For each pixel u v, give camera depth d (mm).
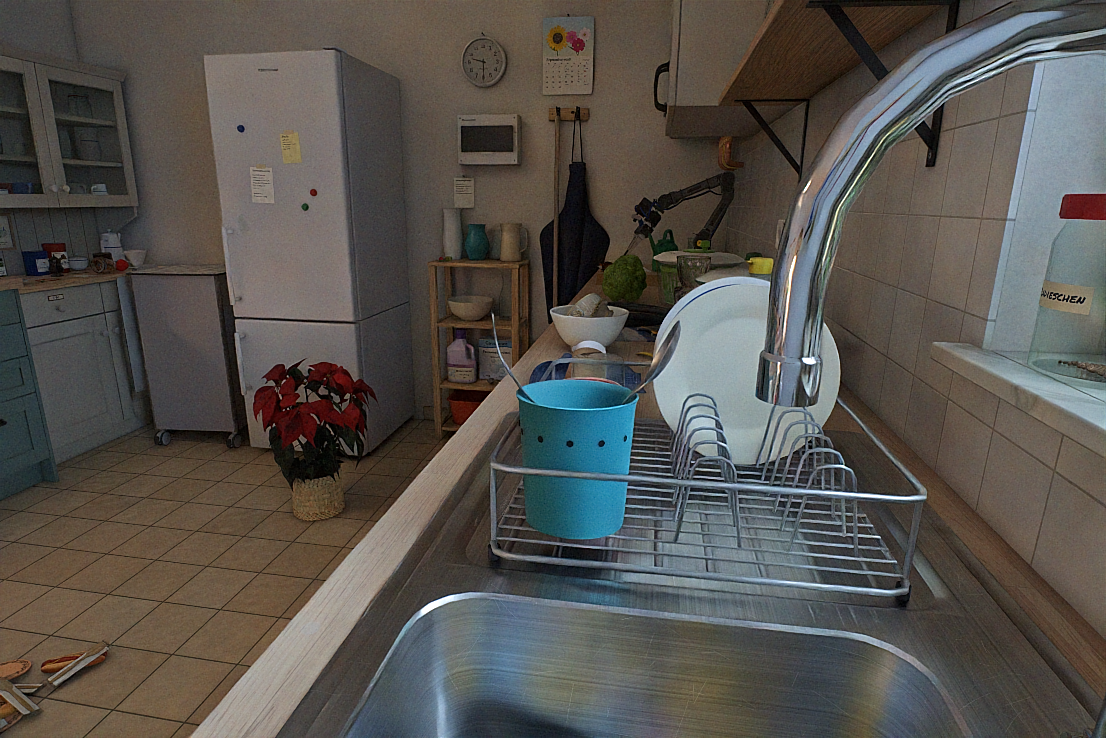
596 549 563
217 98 2584
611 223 3089
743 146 2546
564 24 2873
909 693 421
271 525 2370
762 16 1546
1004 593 488
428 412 3518
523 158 3077
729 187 2577
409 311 3370
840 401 671
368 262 2853
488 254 3232
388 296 3091
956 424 677
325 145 2561
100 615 1840
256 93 2551
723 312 682
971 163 672
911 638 439
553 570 530
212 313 2918
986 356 601
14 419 2509
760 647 457
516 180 3110
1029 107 571
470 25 2956
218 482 2724
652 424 863
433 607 474
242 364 2839
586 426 502
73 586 1975
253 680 398
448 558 535
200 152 3346
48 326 2781
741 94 1391
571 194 3023
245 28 3133
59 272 3008
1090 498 465
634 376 1061
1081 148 572
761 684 463
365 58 3075
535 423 515
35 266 3019
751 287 668
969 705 379
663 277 1822
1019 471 557
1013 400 510
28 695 1534
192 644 1727
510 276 3244
